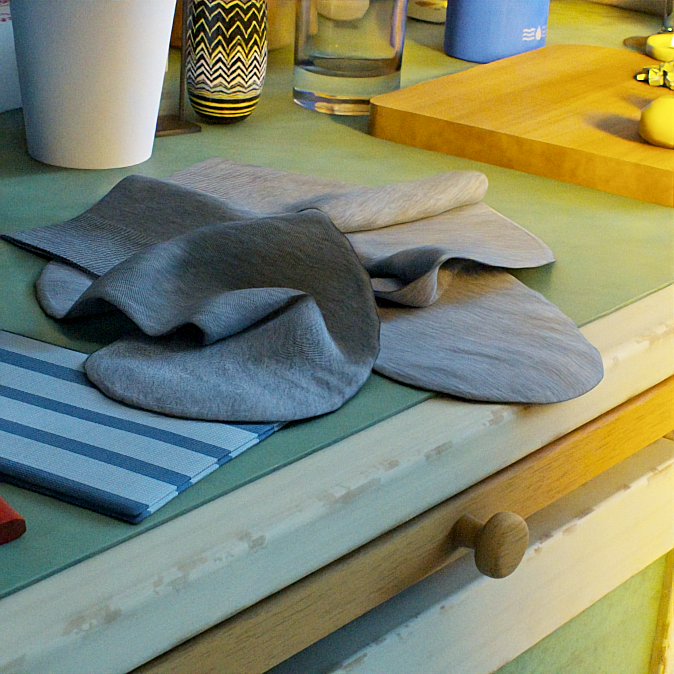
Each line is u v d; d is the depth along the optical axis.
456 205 0.841
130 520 0.543
